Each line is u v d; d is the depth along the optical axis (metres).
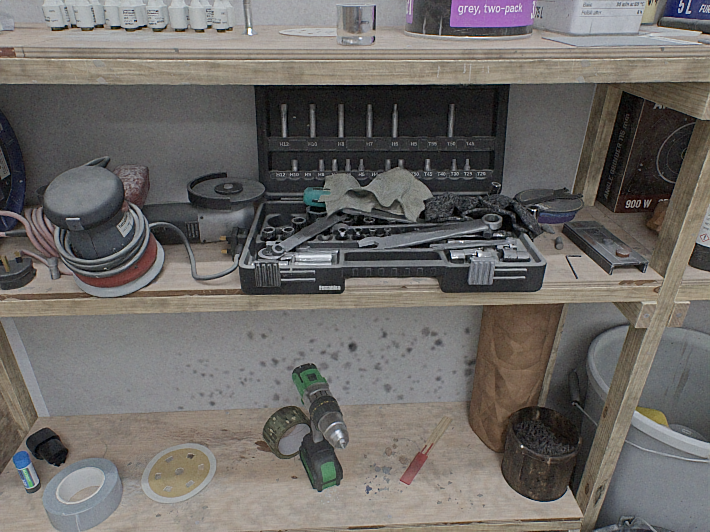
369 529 1.007
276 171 0.889
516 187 1.026
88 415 1.248
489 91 0.880
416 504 1.041
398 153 0.902
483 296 0.758
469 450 1.160
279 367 1.213
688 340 1.169
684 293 0.774
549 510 1.032
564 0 0.723
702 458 0.899
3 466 1.155
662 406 1.246
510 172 1.010
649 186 0.950
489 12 0.642
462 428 1.216
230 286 0.733
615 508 1.075
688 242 0.731
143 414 1.250
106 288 0.713
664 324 0.799
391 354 1.212
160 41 0.629
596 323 1.199
